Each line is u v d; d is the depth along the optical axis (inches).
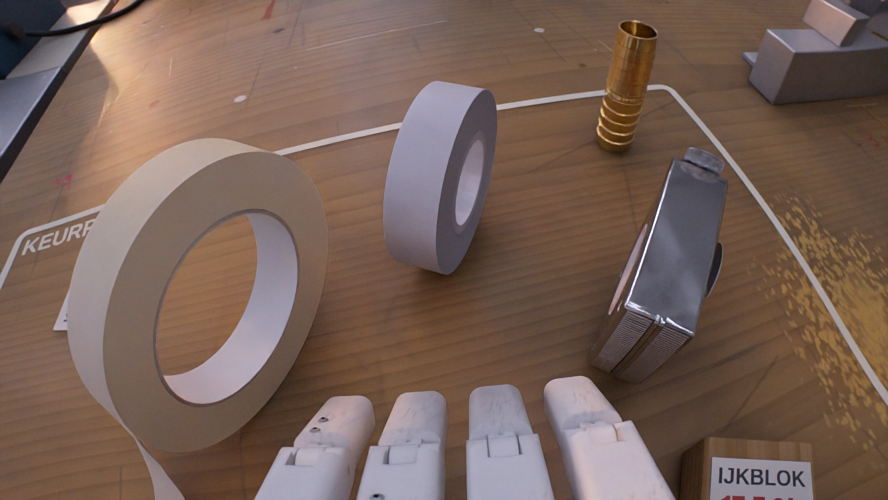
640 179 9.33
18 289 8.21
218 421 5.75
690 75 11.63
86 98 12.66
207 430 5.56
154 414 4.55
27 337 7.50
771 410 6.46
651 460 3.15
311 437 4.07
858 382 6.54
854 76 10.71
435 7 13.89
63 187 10.08
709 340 7.25
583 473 3.17
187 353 7.36
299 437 4.07
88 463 6.14
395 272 8.21
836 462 5.83
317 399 6.93
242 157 4.80
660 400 6.73
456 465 6.34
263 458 6.38
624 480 2.97
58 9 17.55
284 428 6.66
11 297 8.09
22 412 6.61
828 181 9.35
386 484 3.22
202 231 4.60
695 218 5.59
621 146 9.57
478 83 11.30
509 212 8.90
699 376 6.91
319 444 4.05
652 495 2.77
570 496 6.01
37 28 16.13
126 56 14.10
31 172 10.59
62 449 6.25
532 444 3.56
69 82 13.51
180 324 7.69
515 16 13.41
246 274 8.27
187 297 8.01
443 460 3.85
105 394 3.91
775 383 6.71
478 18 13.35
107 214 3.95
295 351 7.16
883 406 6.24
